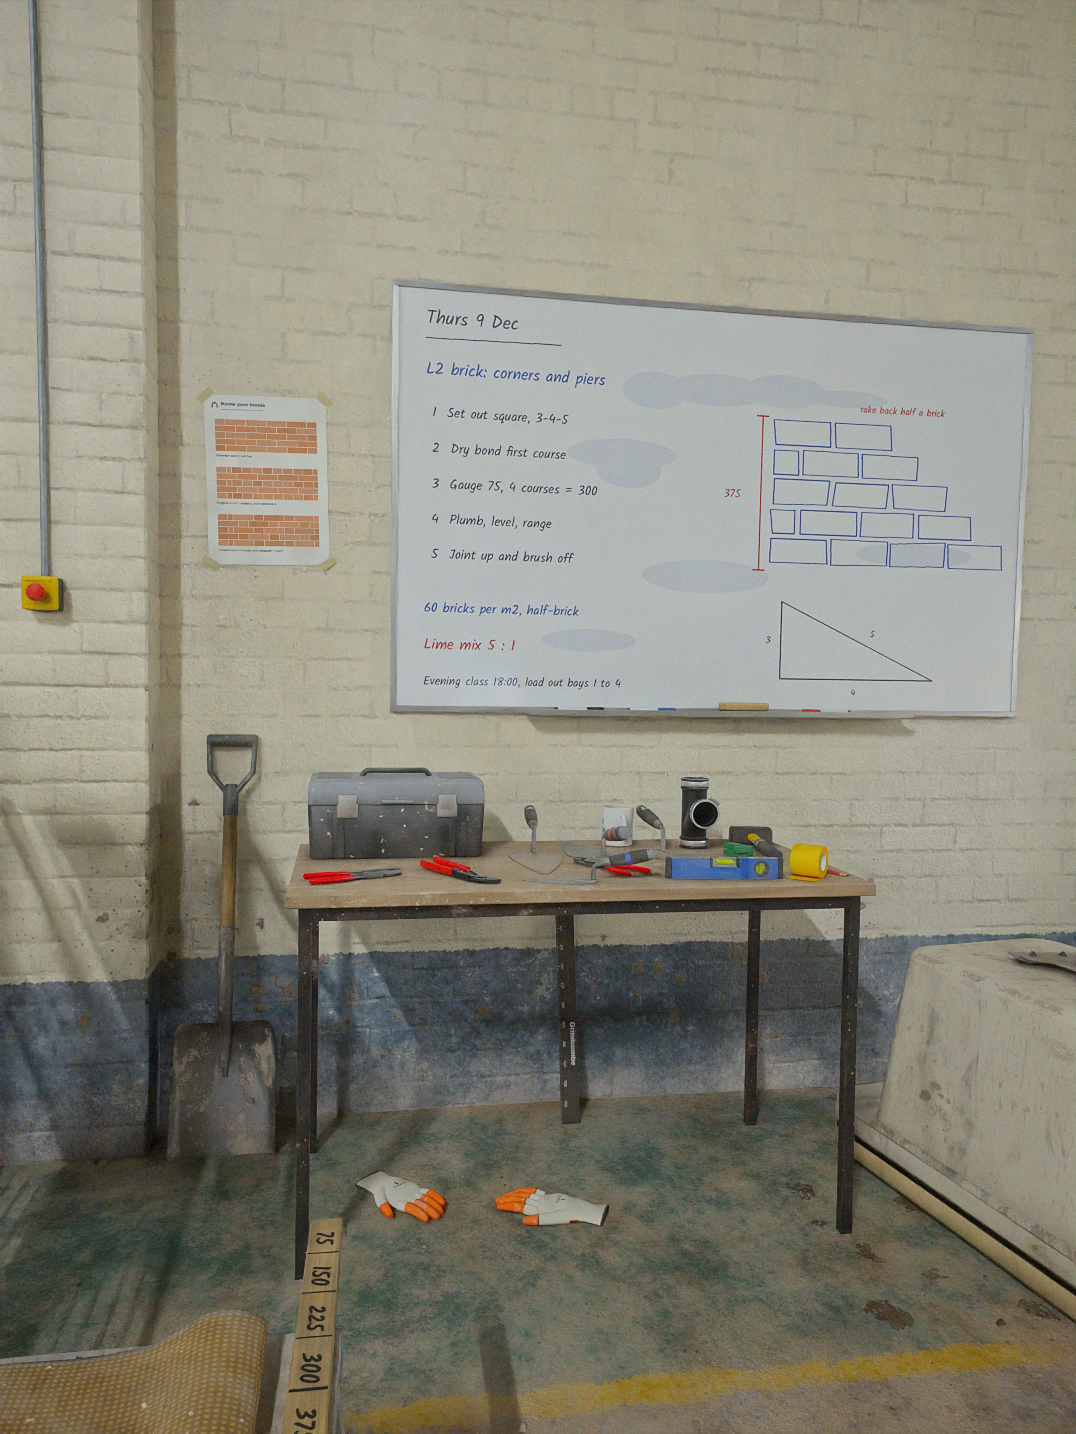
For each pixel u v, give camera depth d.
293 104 2.636
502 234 2.744
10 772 2.447
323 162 2.656
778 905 2.182
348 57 2.653
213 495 2.650
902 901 3.051
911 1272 2.113
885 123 2.910
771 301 2.881
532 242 2.758
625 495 2.826
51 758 2.461
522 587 2.790
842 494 2.935
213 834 2.699
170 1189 2.391
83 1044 2.509
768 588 2.912
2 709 2.437
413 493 2.727
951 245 2.964
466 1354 1.836
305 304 2.667
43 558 2.416
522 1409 1.705
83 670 2.462
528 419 2.769
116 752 2.487
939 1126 2.411
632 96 2.784
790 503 2.909
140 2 2.418
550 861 2.375
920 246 2.948
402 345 2.701
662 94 2.797
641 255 2.811
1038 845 3.117
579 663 2.829
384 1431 1.653
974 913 3.093
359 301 2.689
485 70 2.714
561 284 2.778
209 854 2.700
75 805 2.476
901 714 2.921
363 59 2.660
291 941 2.749
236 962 2.727
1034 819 3.110
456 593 2.760
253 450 2.662
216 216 2.619
